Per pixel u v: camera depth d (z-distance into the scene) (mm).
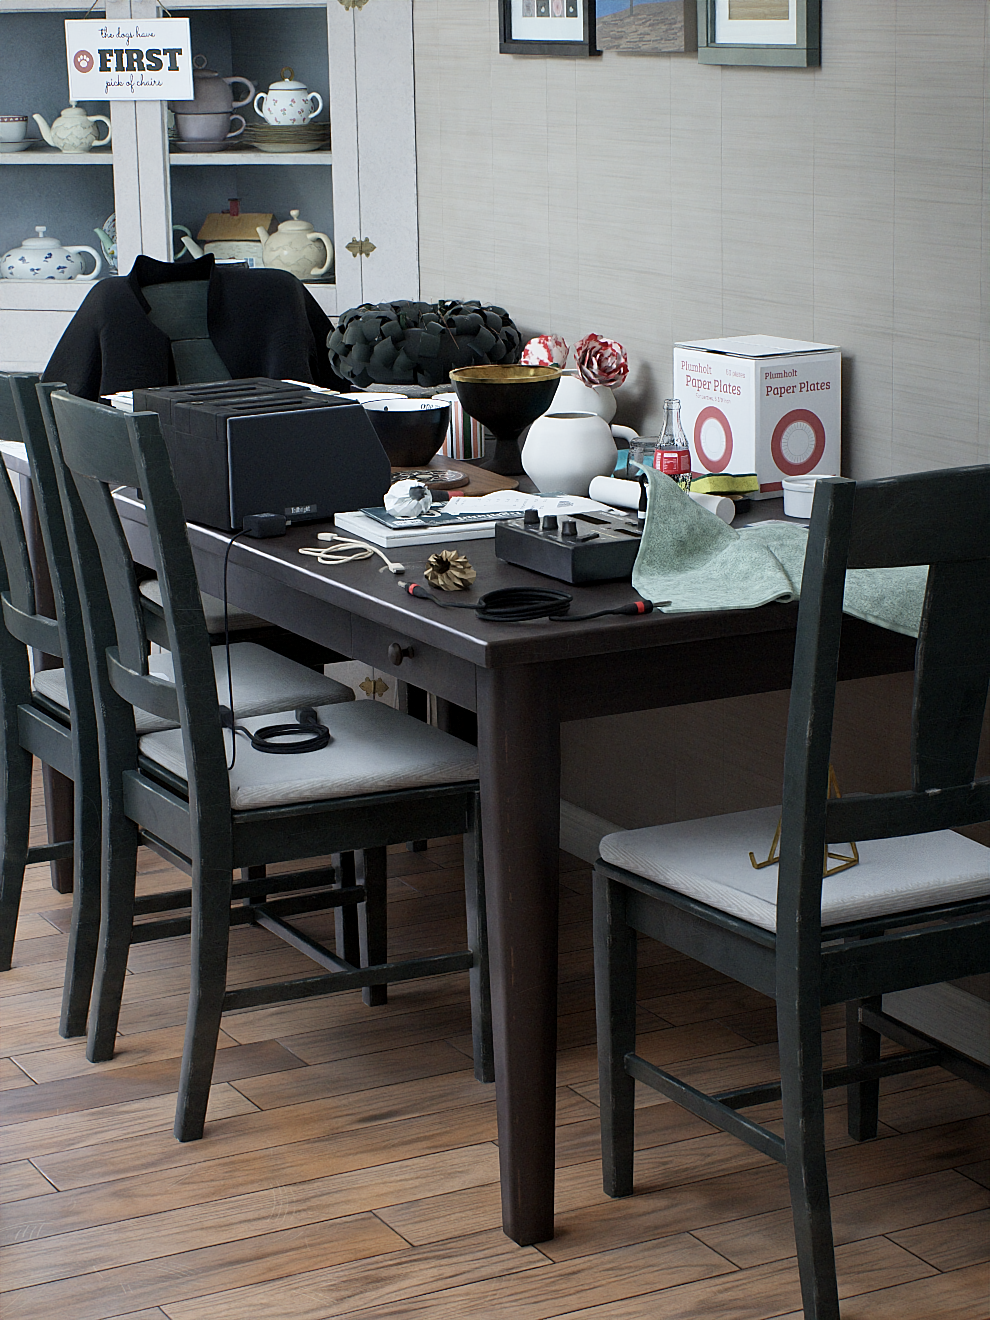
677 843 3630
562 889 5033
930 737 3317
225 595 4001
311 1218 3712
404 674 3706
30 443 4168
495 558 3857
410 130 5469
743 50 4405
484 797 3525
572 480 4254
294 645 5081
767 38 4370
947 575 3232
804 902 3301
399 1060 4250
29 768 4626
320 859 5233
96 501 3921
